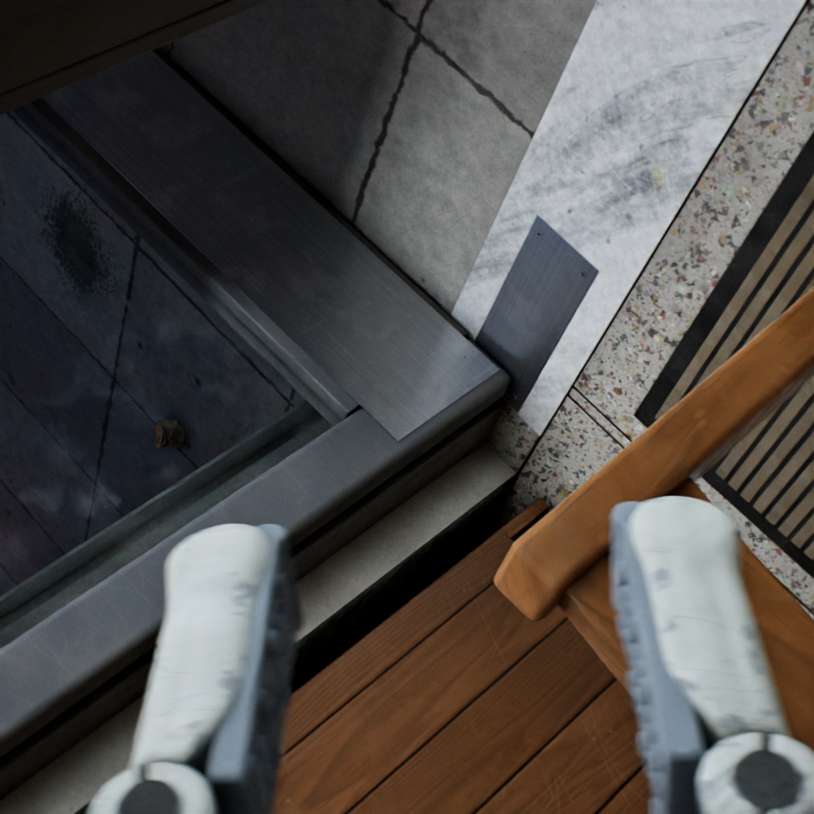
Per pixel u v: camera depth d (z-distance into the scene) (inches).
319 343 74.46
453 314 77.91
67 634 61.80
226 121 82.62
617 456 26.14
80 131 79.51
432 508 78.11
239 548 6.31
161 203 77.72
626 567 6.18
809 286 60.12
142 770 5.44
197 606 6.12
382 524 76.72
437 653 72.26
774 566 69.93
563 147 66.36
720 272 63.46
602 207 66.44
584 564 24.84
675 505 6.27
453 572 75.20
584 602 24.92
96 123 80.16
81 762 65.40
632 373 70.45
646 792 70.81
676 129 61.27
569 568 24.70
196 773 5.42
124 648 62.09
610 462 26.05
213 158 80.62
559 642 74.42
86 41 28.95
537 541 24.88
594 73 62.96
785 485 66.56
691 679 5.52
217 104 83.35
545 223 69.50
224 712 5.64
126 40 29.88
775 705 5.48
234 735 5.57
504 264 73.07
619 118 63.19
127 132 80.29
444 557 83.20
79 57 29.16
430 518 77.71
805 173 57.63
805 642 25.83
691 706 5.46
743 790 5.07
